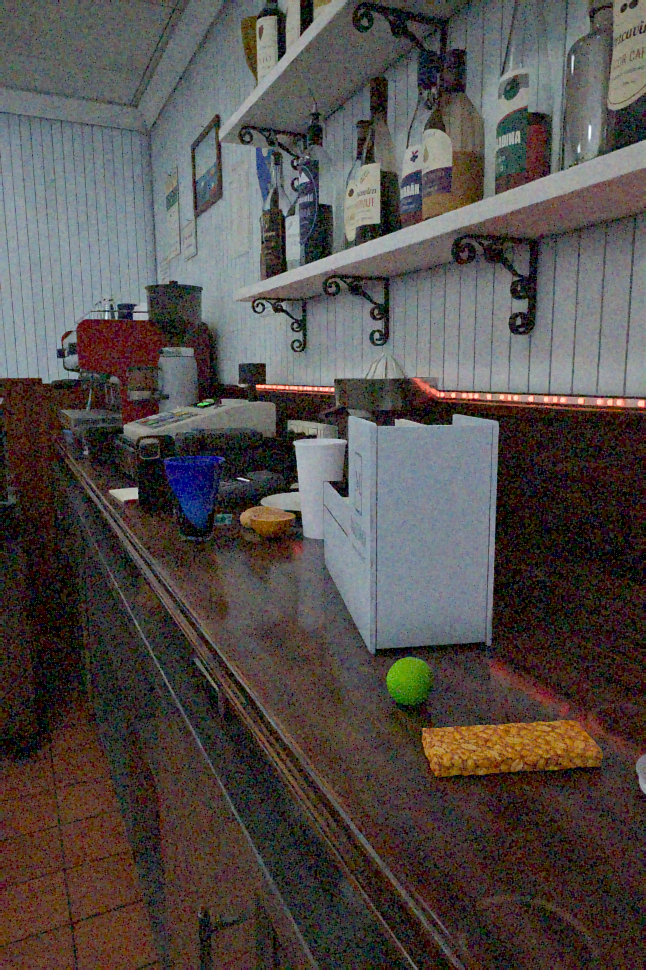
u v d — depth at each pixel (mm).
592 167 716
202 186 2584
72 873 1813
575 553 968
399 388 1081
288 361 1947
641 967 313
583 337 950
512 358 1087
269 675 618
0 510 2178
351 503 741
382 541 647
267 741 548
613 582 879
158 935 1425
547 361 1017
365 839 402
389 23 1136
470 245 964
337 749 496
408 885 365
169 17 2452
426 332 1301
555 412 966
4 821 2027
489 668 628
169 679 958
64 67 2843
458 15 1143
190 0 2317
